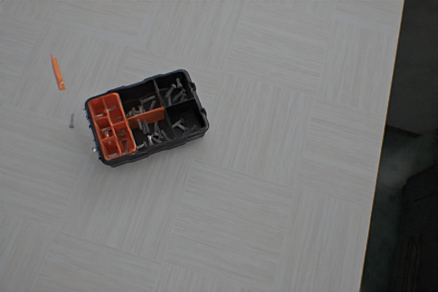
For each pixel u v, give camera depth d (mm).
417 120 1656
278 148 853
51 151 836
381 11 978
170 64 912
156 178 823
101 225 789
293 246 786
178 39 935
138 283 755
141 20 949
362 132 871
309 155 850
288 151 851
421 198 1530
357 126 875
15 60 903
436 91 1443
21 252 767
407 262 1477
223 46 932
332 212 811
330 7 977
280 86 902
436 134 1815
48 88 883
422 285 1345
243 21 956
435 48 1249
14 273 754
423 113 1596
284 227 798
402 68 1384
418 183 1590
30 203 799
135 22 946
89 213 796
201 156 842
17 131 848
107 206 801
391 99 1574
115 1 964
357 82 911
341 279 769
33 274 755
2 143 838
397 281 1521
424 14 1140
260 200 815
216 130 862
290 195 820
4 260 762
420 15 1147
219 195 815
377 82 913
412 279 1407
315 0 983
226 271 767
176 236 786
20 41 920
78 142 844
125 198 808
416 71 1376
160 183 820
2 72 893
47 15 945
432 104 1523
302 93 898
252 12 966
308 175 835
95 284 752
